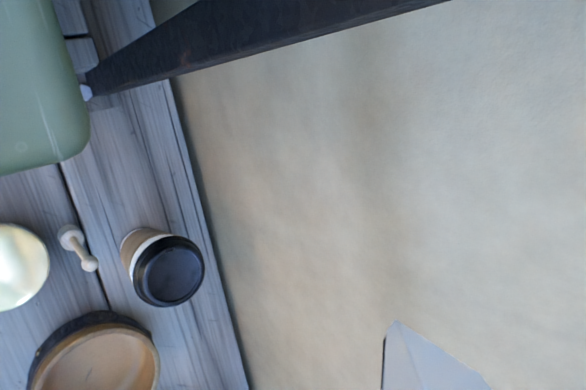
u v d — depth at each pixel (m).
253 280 0.449
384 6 0.092
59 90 0.063
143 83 0.268
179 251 0.347
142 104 0.413
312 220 0.316
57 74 0.062
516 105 0.168
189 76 0.414
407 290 0.256
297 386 0.446
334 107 0.256
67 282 0.392
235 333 0.560
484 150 0.185
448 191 0.208
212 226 0.497
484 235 0.200
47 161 0.065
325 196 0.293
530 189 0.174
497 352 0.216
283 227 0.356
